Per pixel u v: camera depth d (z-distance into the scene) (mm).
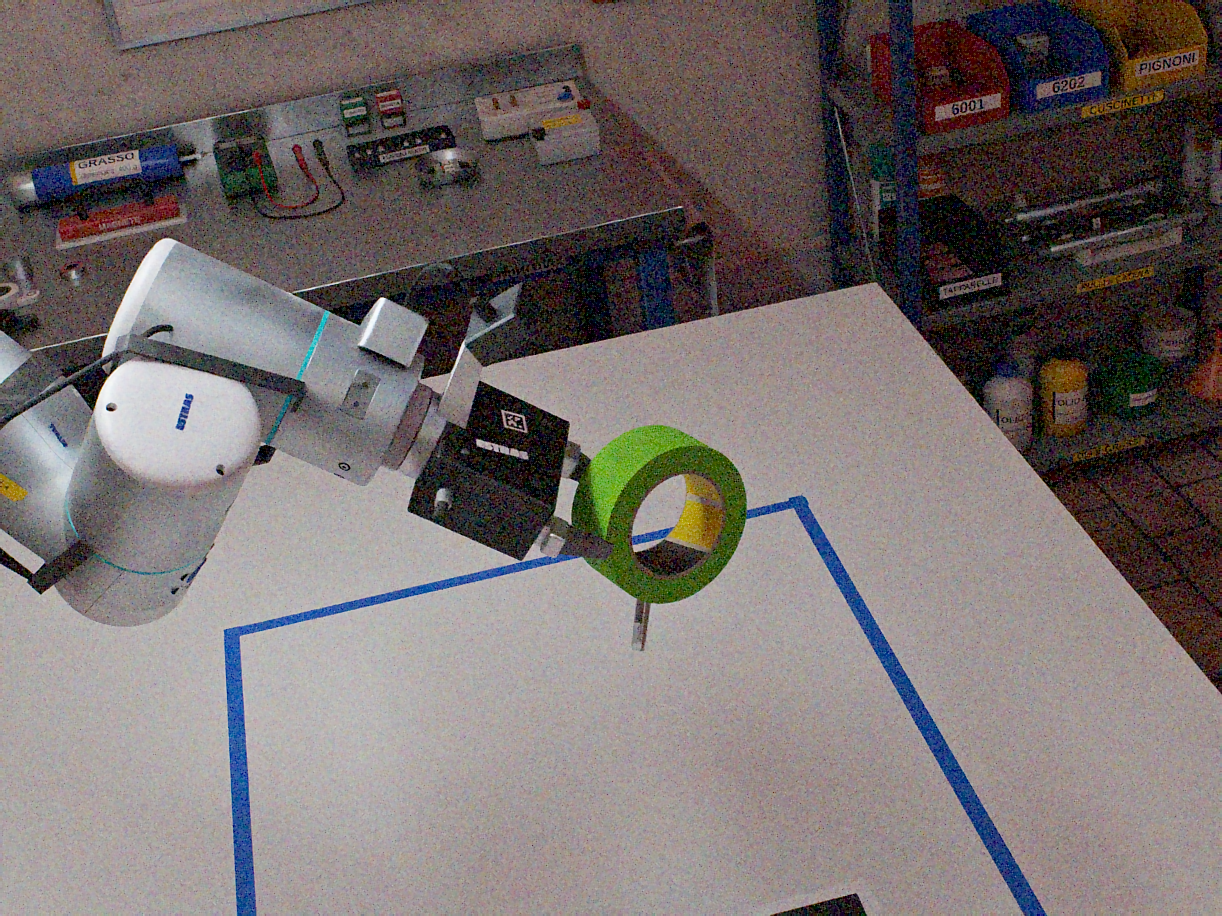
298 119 2788
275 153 2738
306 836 1407
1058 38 2886
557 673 1550
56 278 2408
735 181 3079
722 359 2021
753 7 2920
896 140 2711
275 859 1388
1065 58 2878
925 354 1971
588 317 3053
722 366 2007
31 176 2636
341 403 1059
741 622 1581
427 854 1371
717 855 1330
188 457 982
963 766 1381
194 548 1057
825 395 1919
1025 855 1291
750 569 1651
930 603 1570
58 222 2595
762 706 1476
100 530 1030
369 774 1463
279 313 1059
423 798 1429
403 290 2310
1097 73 2737
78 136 2733
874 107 2854
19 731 1575
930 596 1579
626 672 1539
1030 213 3076
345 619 1663
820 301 2119
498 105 2661
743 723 1460
